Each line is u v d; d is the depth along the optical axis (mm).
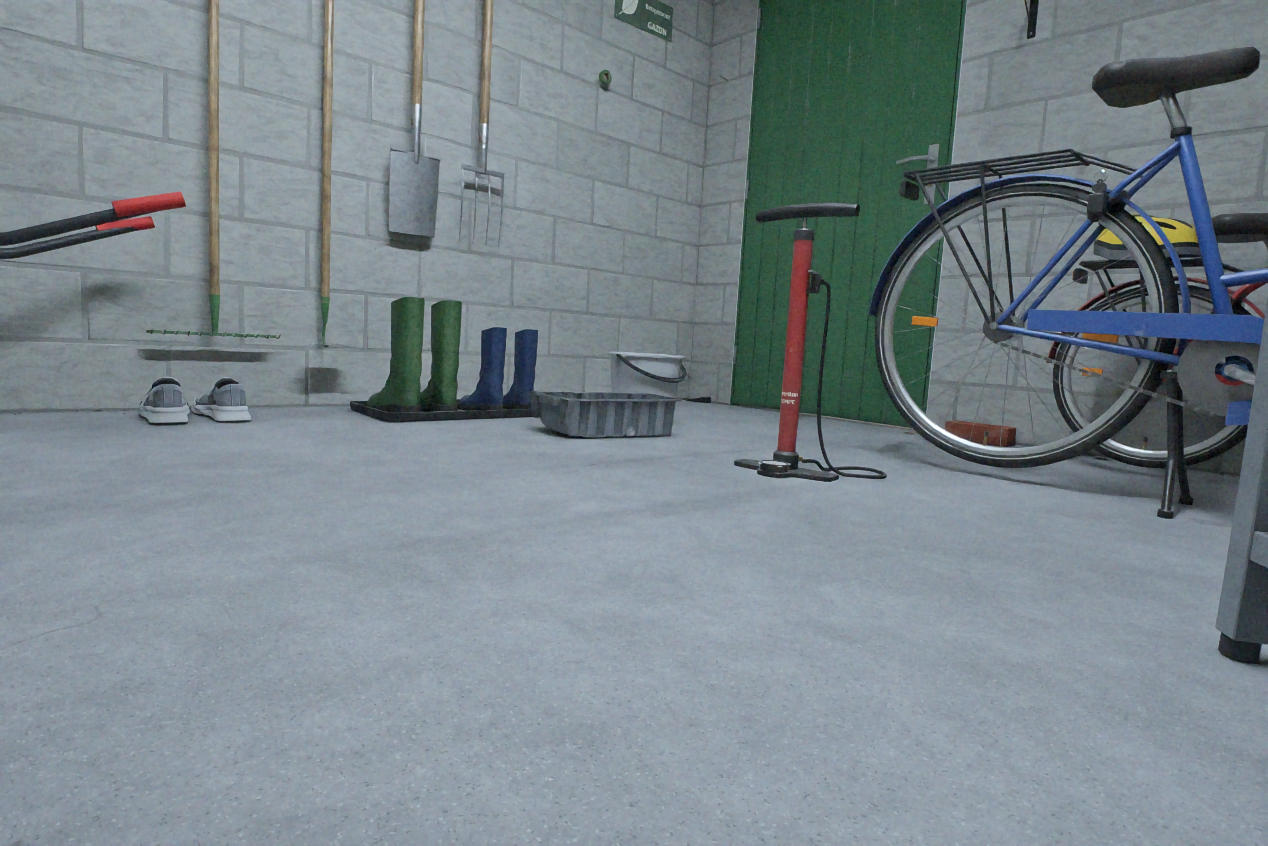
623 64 3040
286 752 445
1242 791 456
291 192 2203
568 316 3011
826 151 2925
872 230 2779
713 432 2249
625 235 3172
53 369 1852
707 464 1635
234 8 2030
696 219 3472
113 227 1763
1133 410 1441
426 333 2575
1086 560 999
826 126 2920
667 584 804
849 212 1450
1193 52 1984
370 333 2432
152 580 719
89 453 1340
